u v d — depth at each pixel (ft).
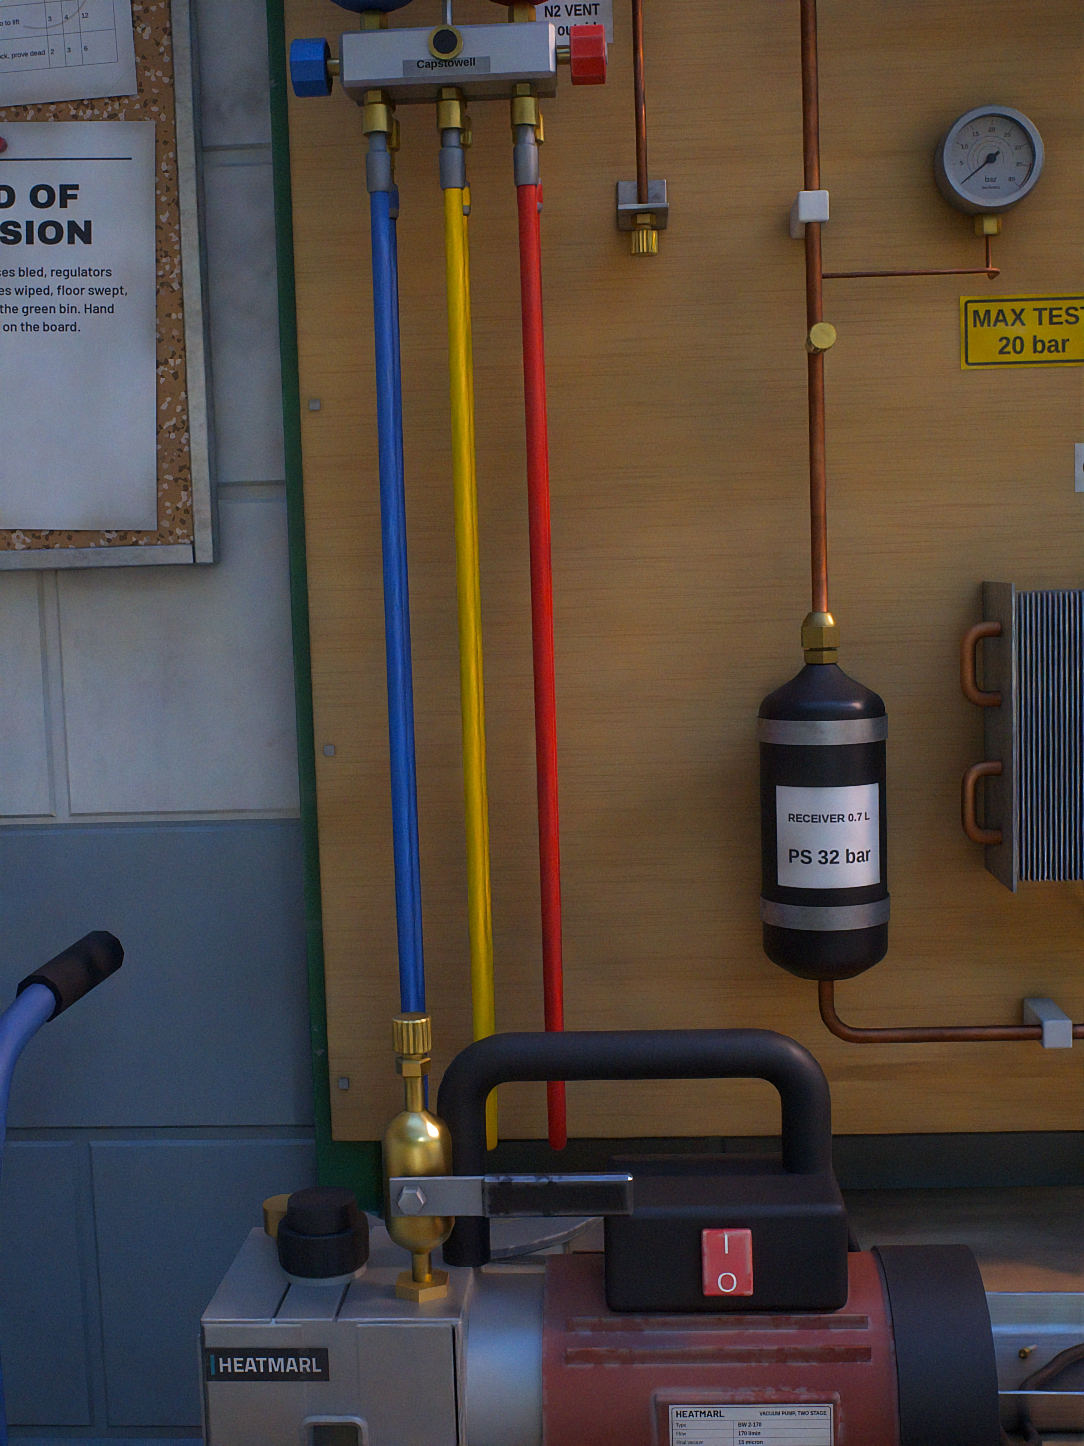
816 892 3.355
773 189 3.510
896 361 3.530
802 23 3.309
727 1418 2.231
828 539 3.571
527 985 3.693
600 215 3.533
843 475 3.557
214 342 3.843
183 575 3.899
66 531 3.841
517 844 3.666
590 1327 2.291
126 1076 4.016
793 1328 2.277
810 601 3.585
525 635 3.623
